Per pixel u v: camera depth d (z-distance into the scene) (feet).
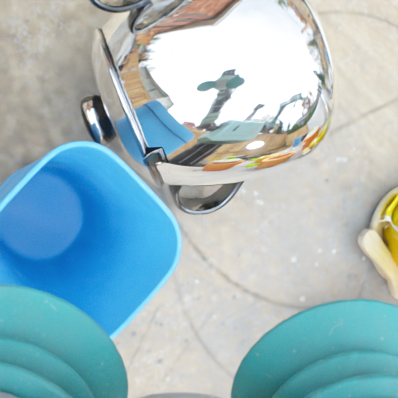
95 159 0.753
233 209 1.140
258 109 0.771
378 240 1.219
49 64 0.979
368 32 1.231
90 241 0.966
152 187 1.073
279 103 0.771
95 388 0.274
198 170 0.838
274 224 1.177
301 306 1.223
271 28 0.747
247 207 1.151
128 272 0.811
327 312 0.272
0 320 0.260
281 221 1.184
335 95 0.828
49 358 0.250
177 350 1.121
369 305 0.273
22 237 0.978
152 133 0.797
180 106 0.770
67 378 0.253
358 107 1.235
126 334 1.077
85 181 0.915
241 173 0.860
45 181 0.985
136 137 0.799
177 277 1.108
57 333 0.264
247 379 0.283
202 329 1.136
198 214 1.074
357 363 0.255
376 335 0.270
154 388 1.110
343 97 1.218
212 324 1.145
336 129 1.216
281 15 0.752
